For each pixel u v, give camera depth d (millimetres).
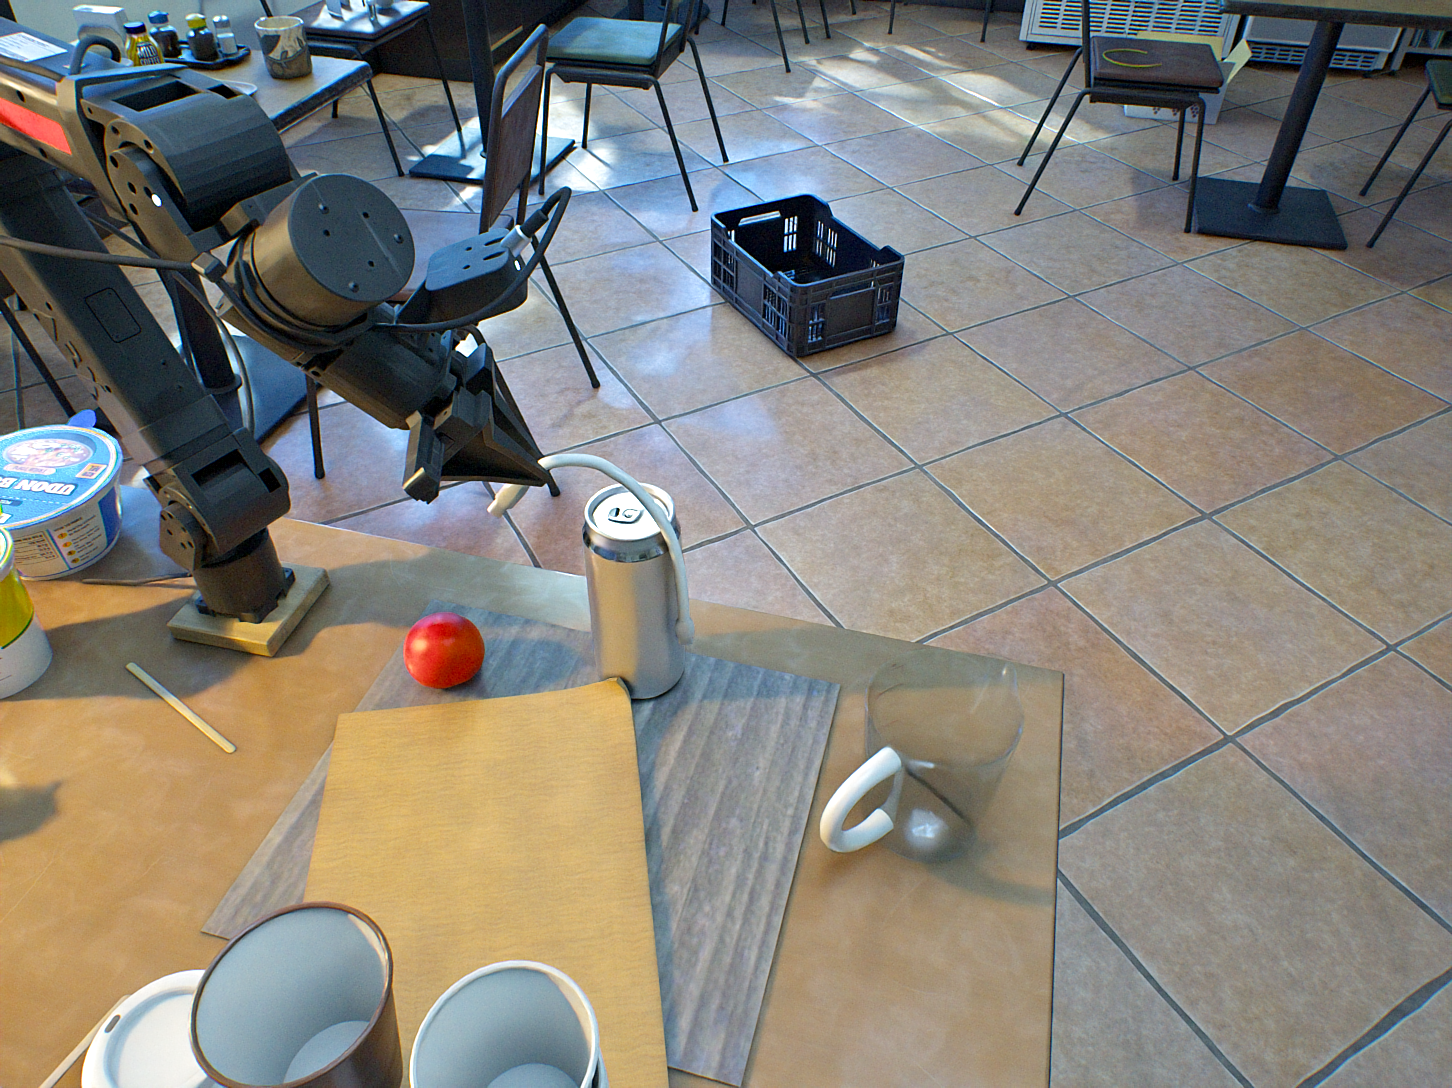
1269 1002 1472
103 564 873
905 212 3488
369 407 574
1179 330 2910
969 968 616
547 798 694
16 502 817
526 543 2200
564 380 2679
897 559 2172
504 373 2701
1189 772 1771
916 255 3245
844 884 656
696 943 623
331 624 823
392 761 716
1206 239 3356
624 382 2679
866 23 5196
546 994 442
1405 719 1864
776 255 3138
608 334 2858
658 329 2882
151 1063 498
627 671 738
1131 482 2381
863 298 2748
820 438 2498
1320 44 3125
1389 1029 1447
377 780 704
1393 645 2004
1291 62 4622
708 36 4996
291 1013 482
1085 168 3797
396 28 3536
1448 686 1926
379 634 815
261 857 664
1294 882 1616
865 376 2710
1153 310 2995
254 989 460
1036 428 2540
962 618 2044
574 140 3892
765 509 2292
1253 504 2325
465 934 621
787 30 5094
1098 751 1802
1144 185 3684
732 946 622
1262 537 2239
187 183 495
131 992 599
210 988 434
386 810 686
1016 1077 569
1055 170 3779
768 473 2391
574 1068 462
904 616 2046
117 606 836
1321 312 2997
